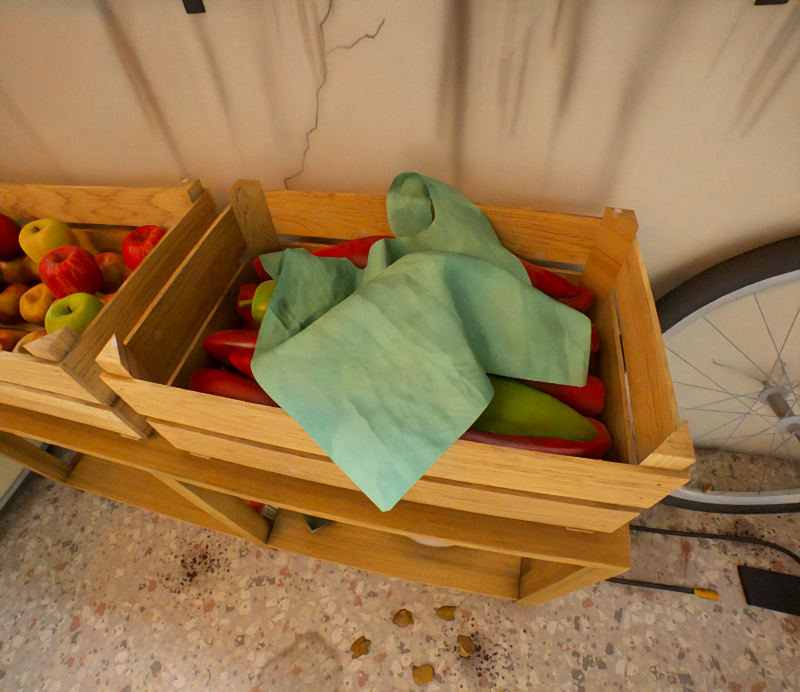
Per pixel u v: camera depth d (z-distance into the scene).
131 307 0.443
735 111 0.390
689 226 0.502
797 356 0.629
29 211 0.652
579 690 0.655
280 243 0.598
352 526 0.794
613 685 0.656
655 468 0.279
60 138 0.595
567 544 0.403
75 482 0.865
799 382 0.675
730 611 0.711
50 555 0.831
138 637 0.732
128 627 0.743
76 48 0.479
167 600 0.772
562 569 0.485
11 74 0.525
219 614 0.756
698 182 0.456
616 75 0.392
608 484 0.303
